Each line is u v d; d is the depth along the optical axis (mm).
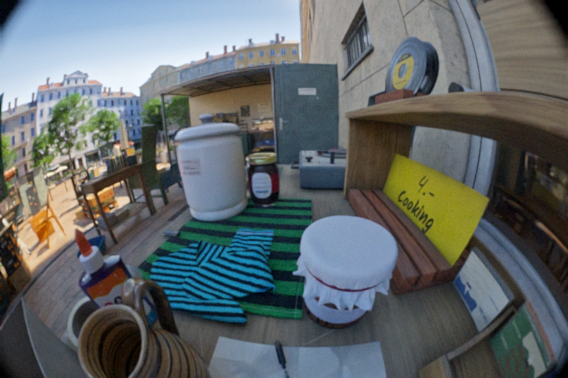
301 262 164
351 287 112
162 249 285
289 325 166
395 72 271
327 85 2530
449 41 309
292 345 143
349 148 419
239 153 375
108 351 55
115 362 57
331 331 154
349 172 444
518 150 524
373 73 1152
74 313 84
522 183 386
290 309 183
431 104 101
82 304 107
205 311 167
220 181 350
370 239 141
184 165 329
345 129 2365
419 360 90
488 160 387
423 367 74
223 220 389
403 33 560
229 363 120
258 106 5891
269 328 163
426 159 698
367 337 138
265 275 217
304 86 2574
